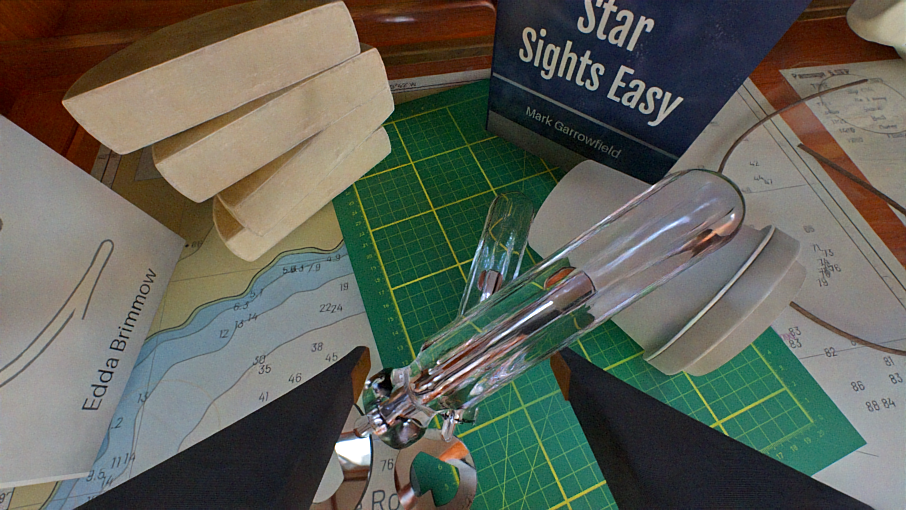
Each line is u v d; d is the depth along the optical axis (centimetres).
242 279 24.0
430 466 18.7
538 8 19.3
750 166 28.1
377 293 23.0
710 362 15.4
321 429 8.6
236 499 6.4
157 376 21.3
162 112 16.8
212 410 20.4
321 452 8.5
